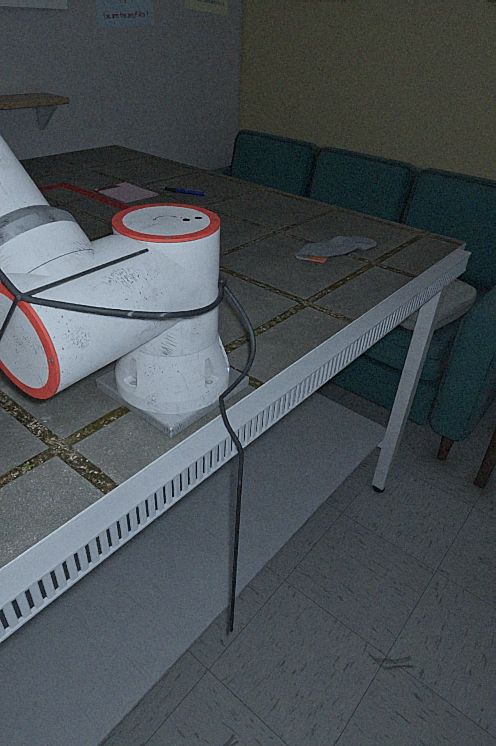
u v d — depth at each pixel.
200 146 2.530
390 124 2.179
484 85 1.902
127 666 0.966
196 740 1.071
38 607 0.468
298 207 1.345
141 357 0.591
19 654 0.975
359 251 1.110
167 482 0.550
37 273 0.431
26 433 0.595
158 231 0.520
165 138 2.343
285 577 1.390
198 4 2.193
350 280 0.985
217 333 0.624
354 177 2.096
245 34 2.434
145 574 1.125
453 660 1.231
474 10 1.827
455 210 1.885
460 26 1.873
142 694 0.928
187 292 0.533
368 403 2.038
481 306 1.469
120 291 0.466
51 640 0.999
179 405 0.606
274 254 1.074
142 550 1.174
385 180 2.027
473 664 1.225
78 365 0.445
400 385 1.421
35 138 1.881
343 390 2.102
